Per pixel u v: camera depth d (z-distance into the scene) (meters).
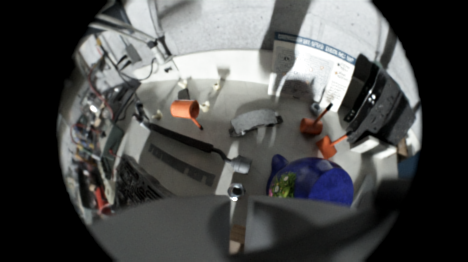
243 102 0.268
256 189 0.176
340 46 0.121
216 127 0.244
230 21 0.167
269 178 0.177
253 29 0.175
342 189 0.058
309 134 0.208
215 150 0.198
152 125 0.251
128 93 0.504
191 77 0.348
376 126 0.104
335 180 0.063
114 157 0.245
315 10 0.084
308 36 0.144
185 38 0.222
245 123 0.221
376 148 0.114
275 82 0.244
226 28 0.186
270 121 0.216
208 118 0.258
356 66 0.130
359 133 0.141
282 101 0.256
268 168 0.191
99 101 0.594
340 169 0.066
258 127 0.226
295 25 0.135
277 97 0.264
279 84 0.244
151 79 0.411
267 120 0.218
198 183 0.191
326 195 0.060
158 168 0.212
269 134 0.221
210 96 0.293
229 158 0.208
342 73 0.157
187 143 0.211
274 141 0.213
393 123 0.065
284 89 0.248
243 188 0.166
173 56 0.275
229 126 0.241
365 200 0.087
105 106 0.612
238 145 0.219
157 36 0.210
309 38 0.145
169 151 0.230
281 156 0.193
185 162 0.203
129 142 0.264
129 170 0.149
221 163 0.206
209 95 0.296
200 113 0.269
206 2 0.122
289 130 0.219
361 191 0.109
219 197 0.055
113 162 0.234
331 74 0.173
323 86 0.201
